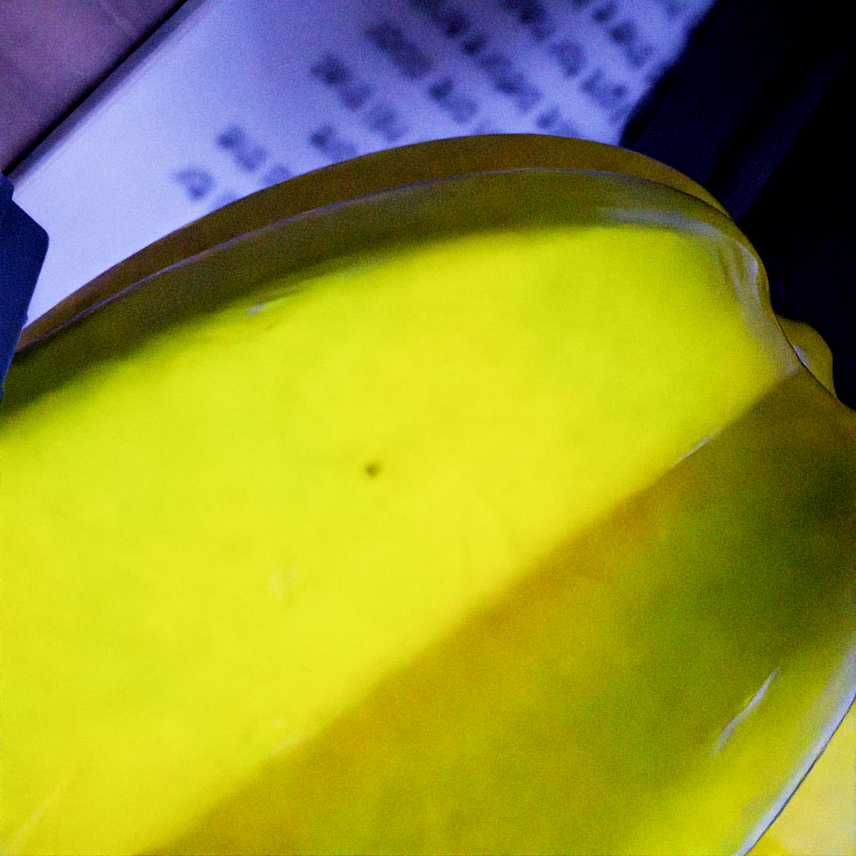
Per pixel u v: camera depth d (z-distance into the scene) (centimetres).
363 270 9.9
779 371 11.0
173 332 9.9
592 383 10.5
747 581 10.2
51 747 10.7
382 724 10.8
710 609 10.2
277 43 17.5
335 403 10.1
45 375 10.0
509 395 10.4
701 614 10.2
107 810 11.0
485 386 10.3
